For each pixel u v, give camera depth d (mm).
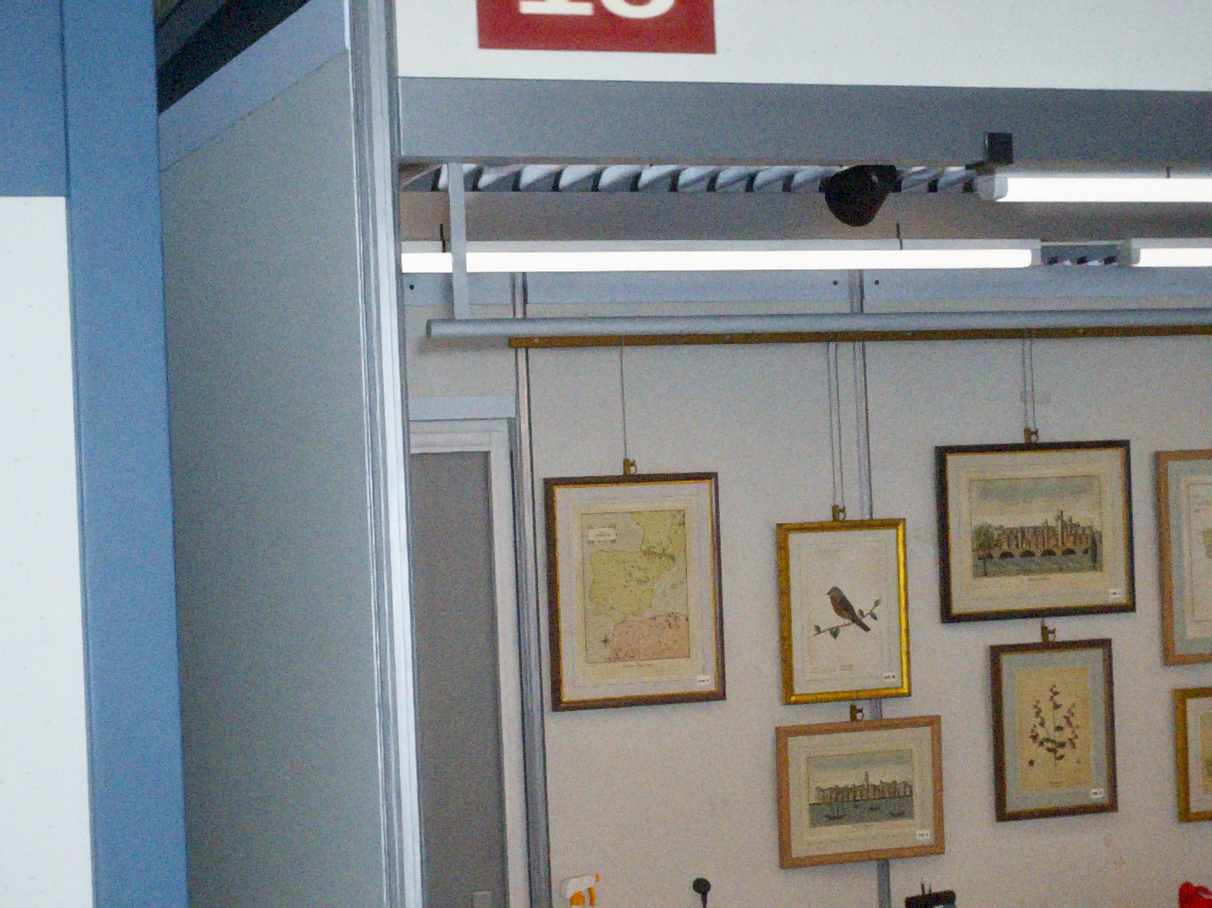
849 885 6246
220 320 3391
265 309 3181
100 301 2684
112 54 2698
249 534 3287
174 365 3644
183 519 3622
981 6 3047
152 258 2704
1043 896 6421
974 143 3037
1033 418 6465
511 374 6012
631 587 6060
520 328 2894
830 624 6227
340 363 2891
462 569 5952
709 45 2929
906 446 6344
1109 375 6542
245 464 3294
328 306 2928
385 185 2796
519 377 6018
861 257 5202
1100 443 6475
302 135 3005
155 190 2707
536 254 4972
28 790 2664
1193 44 3142
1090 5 3097
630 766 6071
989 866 6374
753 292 6222
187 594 3614
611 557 6045
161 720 2688
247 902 3354
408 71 2810
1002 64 3054
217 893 3505
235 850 3405
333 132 2889
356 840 2891
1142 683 6538
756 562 6199
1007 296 6452
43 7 2689
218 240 3388
